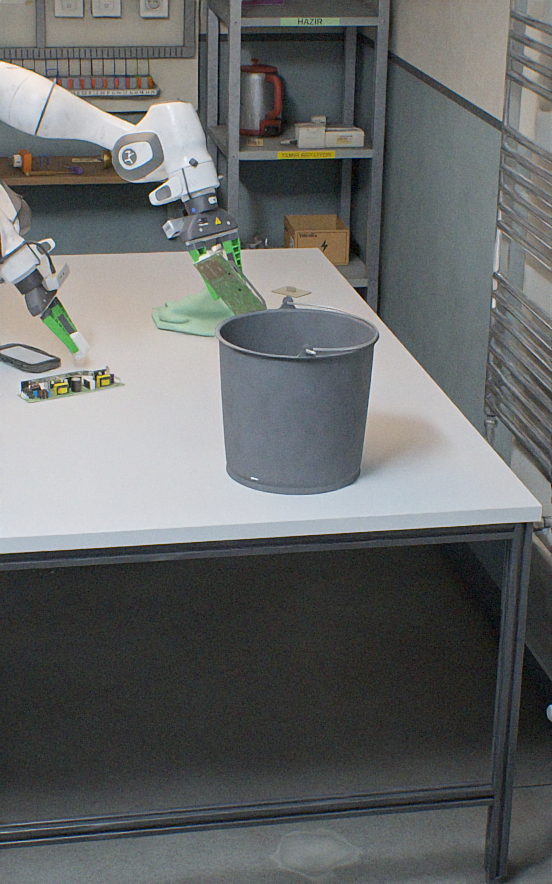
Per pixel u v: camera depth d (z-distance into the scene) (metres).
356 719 4.180
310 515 3.232
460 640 4.562
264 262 4.805
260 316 3.456
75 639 4.523
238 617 4.656
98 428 3.618
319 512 3.246
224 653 4.470
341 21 5.275
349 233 5.667
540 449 4.181
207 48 5.620
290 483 3.308
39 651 4.459
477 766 3.999
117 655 4.448
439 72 4.895
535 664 4.342
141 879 3.574
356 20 5.282
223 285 3.413
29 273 3.844
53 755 4.004
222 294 3.434
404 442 3.582
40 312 3.835
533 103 4.173
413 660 4.457
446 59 4.826
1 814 3.780
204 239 3.445
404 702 4.260
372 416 3.717
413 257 5.234
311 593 4.797
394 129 5.374
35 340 4.140
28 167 5.422
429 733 4.128
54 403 3.749
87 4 5.496
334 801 3.444
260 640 4.539
